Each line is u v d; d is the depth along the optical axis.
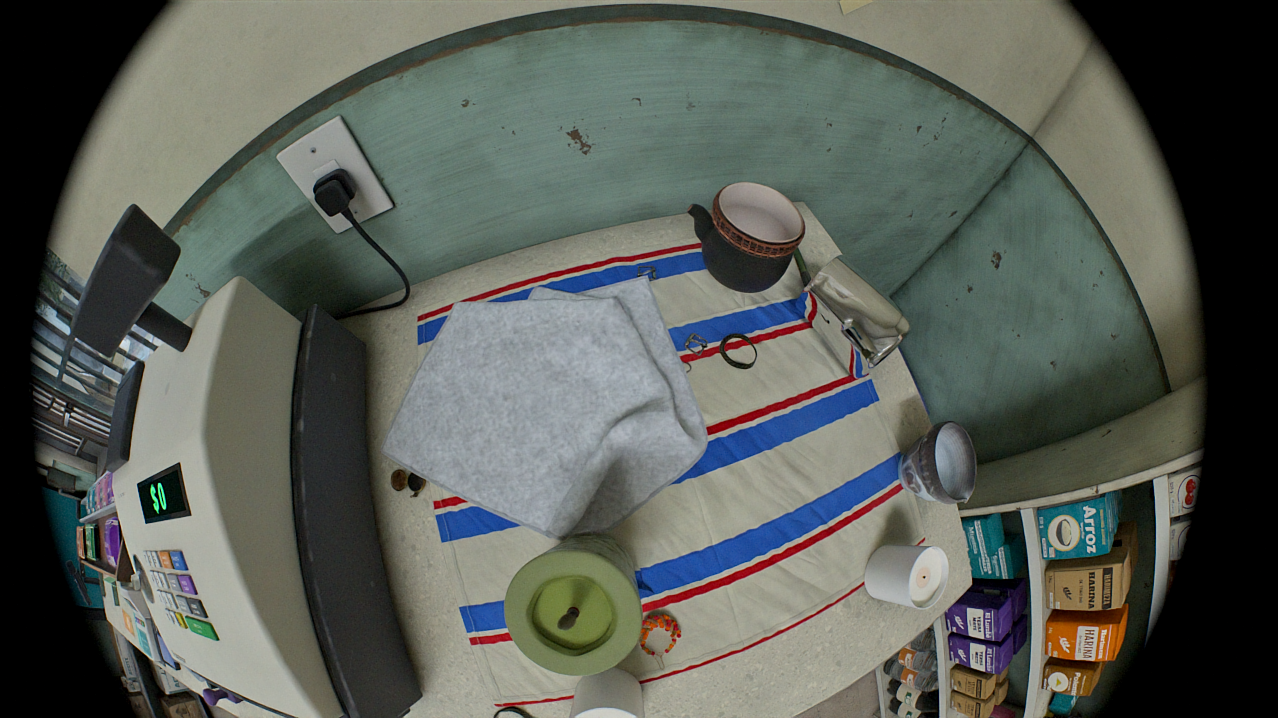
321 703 0.110
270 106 0.120
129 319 0.069
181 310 0.199
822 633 0.239
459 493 0.291
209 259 0.186
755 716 0.210
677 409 0.318
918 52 0.182
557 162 0.301
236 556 0.111
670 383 0.328
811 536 0.275
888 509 0.279
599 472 0.269
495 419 0.318
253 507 0.141
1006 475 0.482
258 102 0.110
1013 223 0.417
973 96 0.218
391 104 0.182
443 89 0.191
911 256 0.699
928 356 0.845
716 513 0.287
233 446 0.138
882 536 0.269
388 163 0.230
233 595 0.102
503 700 0.220
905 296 0.884
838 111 0.284
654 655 0.241
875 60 0.208
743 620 0.249
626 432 0.281
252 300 0.175
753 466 0.302
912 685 0.592
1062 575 0.210
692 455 0.303
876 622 0.236
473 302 0.359
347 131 0.179
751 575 0.265
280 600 0.131
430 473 0.296
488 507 0.287
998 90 0.189
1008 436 0.560
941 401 0.819
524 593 0.157
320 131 0.164
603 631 0.155
